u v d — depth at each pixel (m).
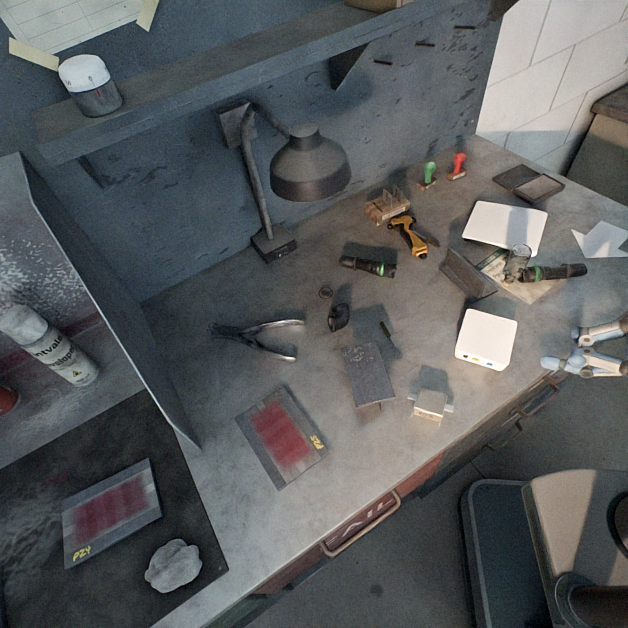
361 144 0.978
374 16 0.651
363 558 1.320
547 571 0.721
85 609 0.568
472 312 0.756
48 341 0.699
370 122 0.947
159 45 0.622
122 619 0.554
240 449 0.687
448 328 0.781
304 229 1.020
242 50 0.636
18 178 0.637
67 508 0.649
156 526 0.623
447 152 1.148
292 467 0.646
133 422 0.741
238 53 0.630
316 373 0.759
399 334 0.788
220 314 0.882
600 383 1.576
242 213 0.925
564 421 1.504
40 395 0.812
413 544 1.325
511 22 1.008
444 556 1.293
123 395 0.785
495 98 1.168
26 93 0.576
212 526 0.616
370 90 0.886
